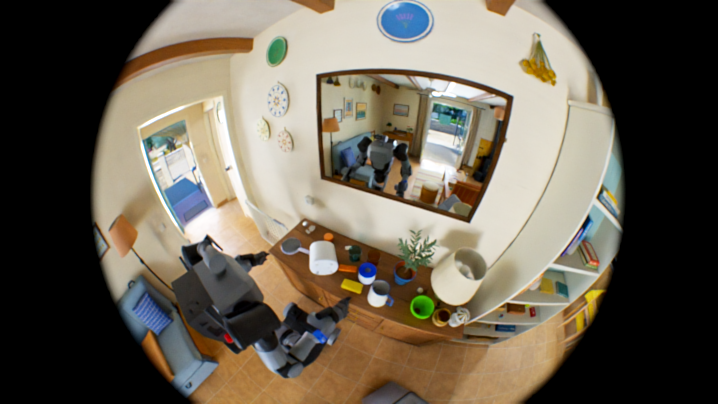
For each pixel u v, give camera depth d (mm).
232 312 266
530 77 246
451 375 628
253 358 732
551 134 292
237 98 1083
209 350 538
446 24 317
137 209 403
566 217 226
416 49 444
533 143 373
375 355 968
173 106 572
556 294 286
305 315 1160
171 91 485
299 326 1069
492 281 647
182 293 209
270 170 1322
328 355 951
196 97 761
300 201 1314
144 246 449
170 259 755
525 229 509
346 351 1003
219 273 329
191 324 153
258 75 845
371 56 538
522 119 364
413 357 910
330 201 1126
